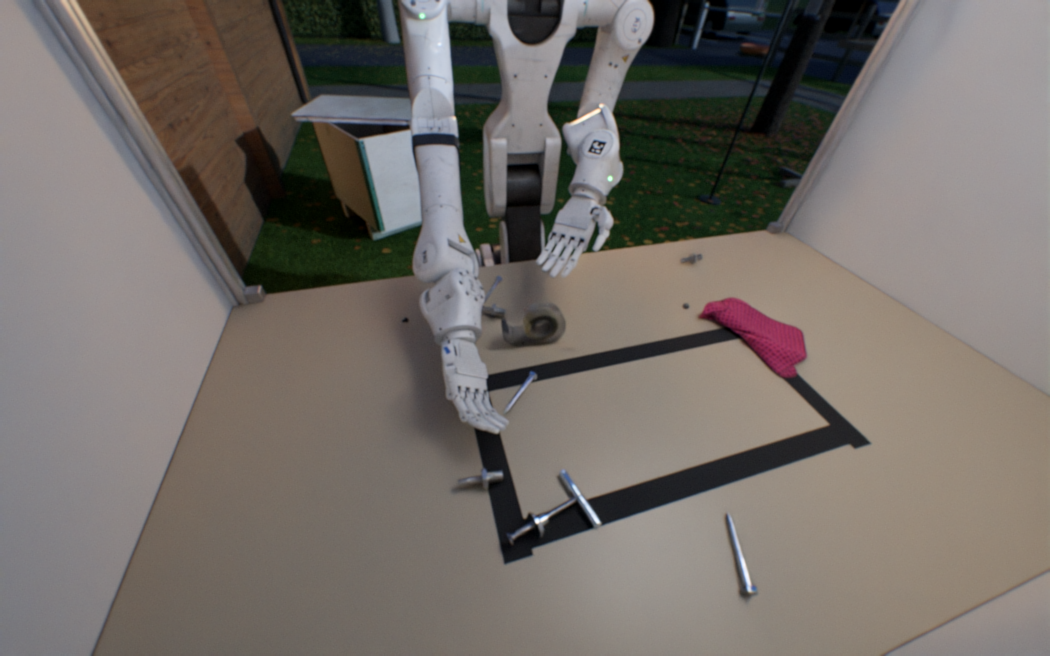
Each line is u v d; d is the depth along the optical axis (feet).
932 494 1.809
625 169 11.379
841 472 1.873
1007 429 2.106
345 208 8.272
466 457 1.846
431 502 1.682
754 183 10.958
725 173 11.491
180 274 2.087
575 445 1.919
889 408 2.179
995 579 1.552
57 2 1.498
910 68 2.653
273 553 1.510
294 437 1.885
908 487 1.830
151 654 1.275
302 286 6.546
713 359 2.409
